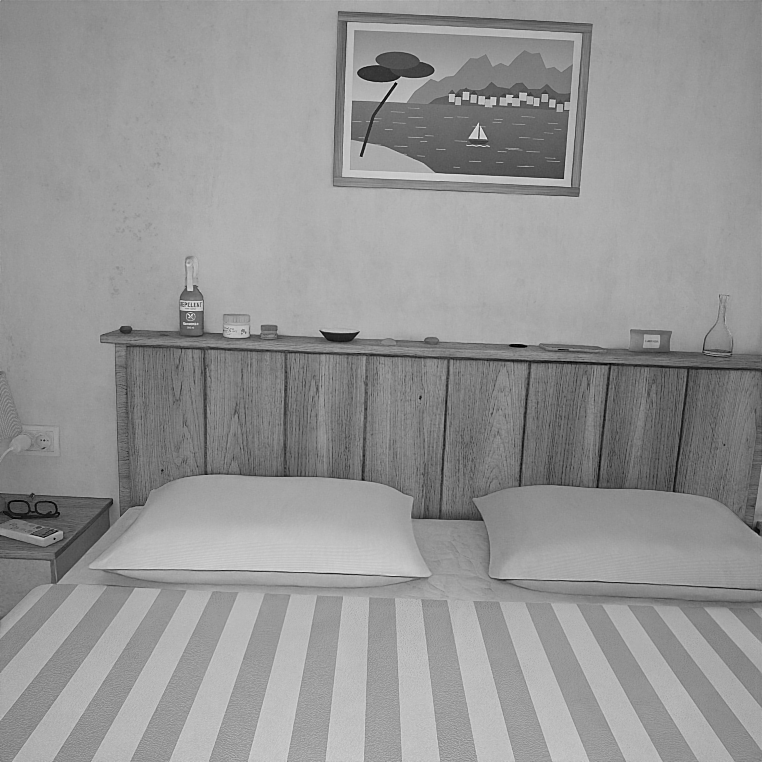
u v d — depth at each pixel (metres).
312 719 0.992
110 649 1.140
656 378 1.756
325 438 1.783
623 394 1.763
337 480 1.659
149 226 1.742
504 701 1.050
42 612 1.238
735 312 1.782
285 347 1.671
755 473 1.813
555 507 1.536
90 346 1.796
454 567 1.526
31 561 1.531
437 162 1.706
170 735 0.945
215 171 1.719
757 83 1.682
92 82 1.680
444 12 1.654
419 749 0.940
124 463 1.805
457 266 1.761
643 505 1.570
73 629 1.191
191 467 1.796
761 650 1.209
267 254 1.755
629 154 1.713
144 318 1.783
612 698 1.064
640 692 1.081
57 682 1.045
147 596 1.318
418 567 1.360
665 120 1.698
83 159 1.713
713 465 1.797
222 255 1.756
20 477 1.859
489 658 1.162
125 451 1.800
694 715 1.028
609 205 1.735
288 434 1.781
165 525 1.382
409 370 1.752
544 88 1.674
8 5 1.647
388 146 1.699
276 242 1.750
